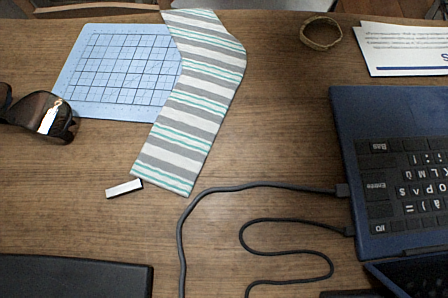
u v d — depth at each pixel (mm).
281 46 353
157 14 377
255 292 243
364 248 246
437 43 361
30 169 283
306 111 316
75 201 271
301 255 257
